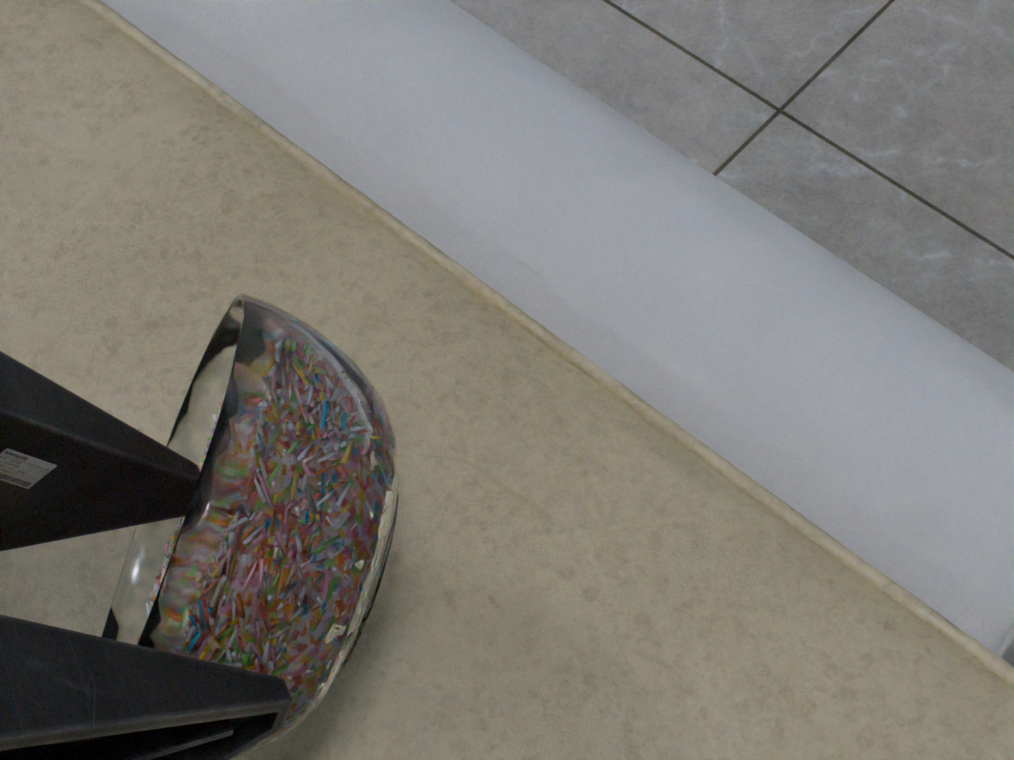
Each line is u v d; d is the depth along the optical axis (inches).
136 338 19.93
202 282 20.33
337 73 25.79
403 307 20.14
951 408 22.56
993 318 52.46
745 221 24.41
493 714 17.58
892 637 18.04
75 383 19.62
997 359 51.71
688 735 17.46
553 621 18.10
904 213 54.51
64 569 18.42
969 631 21.88
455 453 19.14
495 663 17.86
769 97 57.00
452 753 17.37
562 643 17.97
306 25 26.15
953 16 58.74
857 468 22.44
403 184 25.20
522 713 17.58
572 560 18.46
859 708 17.60
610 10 59.03
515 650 17.93
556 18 58.86
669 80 57.41
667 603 18.21
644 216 24.18
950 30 58.42
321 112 25.78
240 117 21.98
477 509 18.78
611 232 24.11
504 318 20.37
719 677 17.78
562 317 24.17
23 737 10.87
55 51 22.19
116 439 14.05
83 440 13.62
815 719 17.54
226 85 26.53
